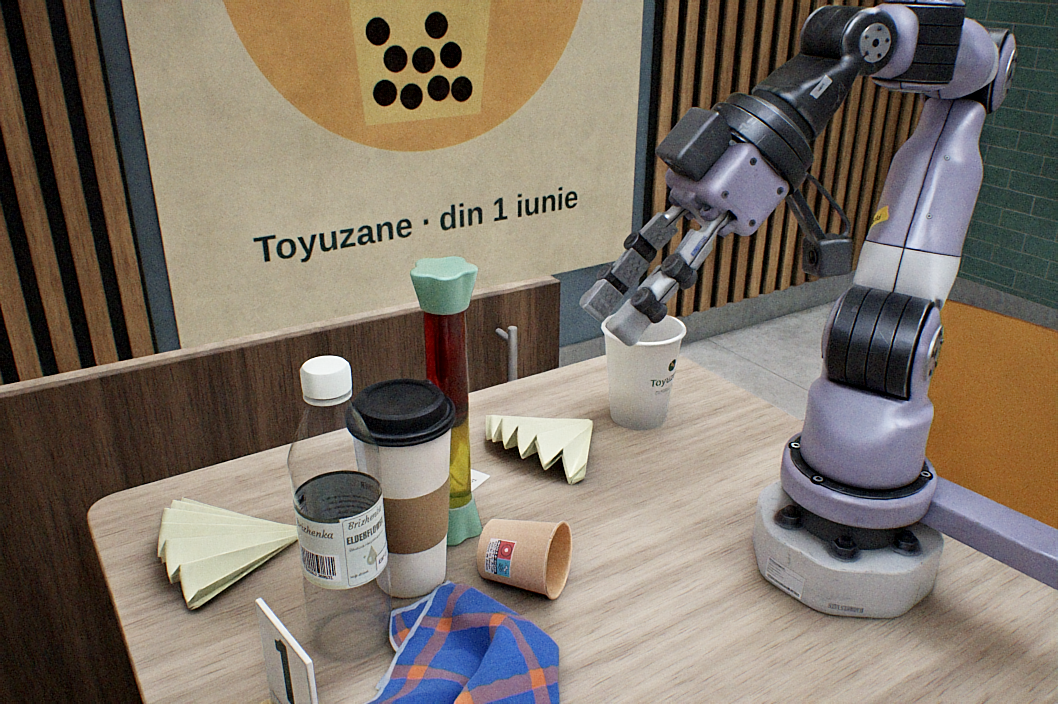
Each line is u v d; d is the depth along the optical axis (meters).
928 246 0.656
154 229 1.908
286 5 1.881
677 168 0.521
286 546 0.772
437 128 2.176
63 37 1.685
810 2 2.706
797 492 0.705
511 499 0.845
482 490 0.858
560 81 2.318
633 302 0.510
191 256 1.962
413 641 0.666
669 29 2.434
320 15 1.927
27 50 1.660
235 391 0.997
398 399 0.674
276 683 0.581
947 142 0.668
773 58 2.705
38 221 1.760
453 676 0.624
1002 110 2.963
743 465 0.902
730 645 0.671
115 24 1.730
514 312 1.156
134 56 1.759
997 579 0.742
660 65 2.476
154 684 0.632
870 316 0.648
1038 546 0.638
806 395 2.624
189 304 1.998
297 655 0.526
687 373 1.091
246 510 0.825
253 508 0.828
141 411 0.950
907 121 3.144
